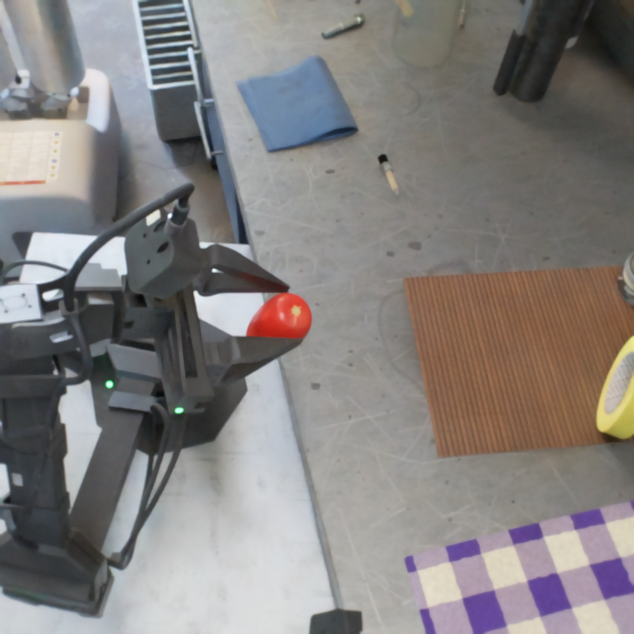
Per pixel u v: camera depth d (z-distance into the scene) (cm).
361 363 90.3
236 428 95.6
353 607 75.5
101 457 78.4
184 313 54.2
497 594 76.6
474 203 104.6
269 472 92.7
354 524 80.0
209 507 90.0
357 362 90.3
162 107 208.4
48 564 63.2
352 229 101.0
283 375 90.5
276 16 123.8
